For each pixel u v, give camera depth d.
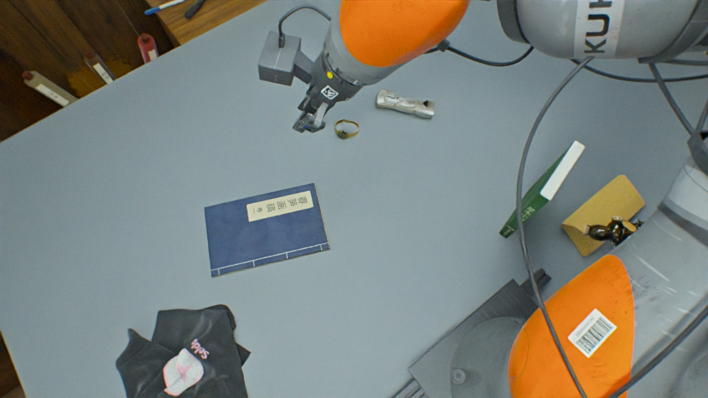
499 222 0.910
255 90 1.052
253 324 0.819
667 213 0.349
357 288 0.850
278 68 0.536
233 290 0.846
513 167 0.967
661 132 1.010
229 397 0.754
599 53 0.350
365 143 0.990
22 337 0.803
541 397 0.382
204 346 0.756
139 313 0.825
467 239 0.894
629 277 0.353
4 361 1.579
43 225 0.899
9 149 0.978
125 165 0.962
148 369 0.776
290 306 0.834
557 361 0.372
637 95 1.056
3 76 1.337
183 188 0.939
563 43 0.350
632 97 1.053
